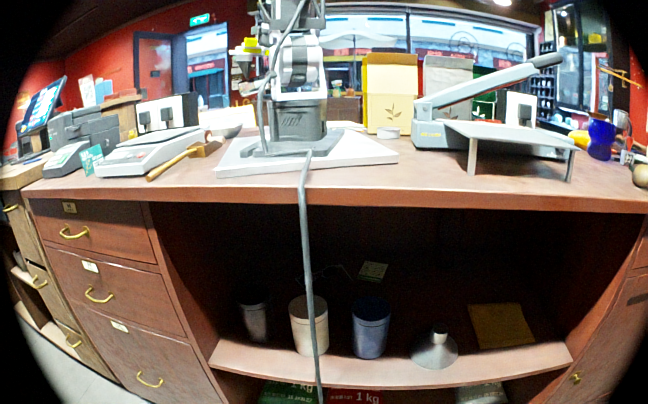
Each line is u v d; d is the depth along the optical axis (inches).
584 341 16.48
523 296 26.77
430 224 35.47
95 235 16.96
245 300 22.07
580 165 17.66
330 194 13.09
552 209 12.00
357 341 21.37
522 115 22.39
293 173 14.90
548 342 20.10
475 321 24.19
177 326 19.17
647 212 10.91
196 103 28.40
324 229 37.36
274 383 31.35
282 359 21.81
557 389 18.83
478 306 25.46
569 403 20.59
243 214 29.71
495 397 26.93
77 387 27.66
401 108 24.39
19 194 17.50
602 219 16.67
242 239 29.51
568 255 21.49
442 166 15.84
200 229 21.36
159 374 23.61
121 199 14.72
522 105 22.05
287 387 30.79
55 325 34.74
